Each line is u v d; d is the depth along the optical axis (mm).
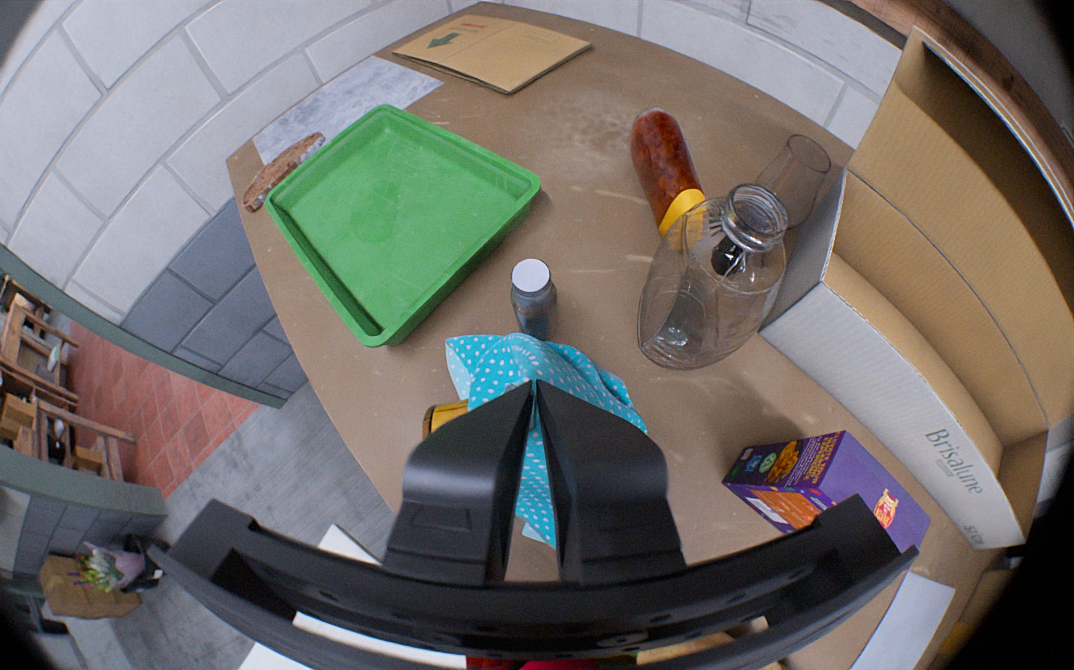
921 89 110
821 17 273
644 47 547
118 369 1452
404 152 466
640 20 544
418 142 464
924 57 93
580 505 56
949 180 116
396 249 377
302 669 179
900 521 60
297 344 338
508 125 465
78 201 367
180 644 471
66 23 180
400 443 270
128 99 376
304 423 1162
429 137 434
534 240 358
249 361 977
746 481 171
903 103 133
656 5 492
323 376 314
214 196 642
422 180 428
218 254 723
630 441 66
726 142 390
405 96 555
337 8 597
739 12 382
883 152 173
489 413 93
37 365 1176
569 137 433
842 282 257
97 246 441
